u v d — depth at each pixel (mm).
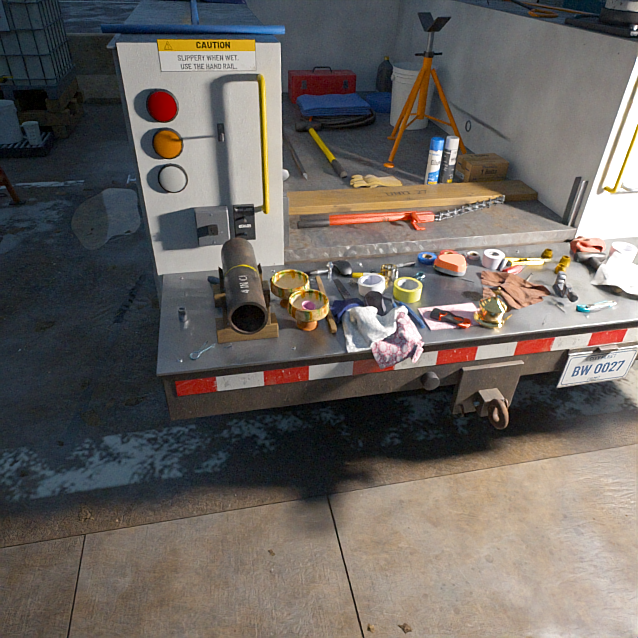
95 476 2214
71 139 5872
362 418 2536
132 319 3136
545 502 2180
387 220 2316
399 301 1927
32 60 5408
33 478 2197
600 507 2168
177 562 1920
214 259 2046
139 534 2006
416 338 1726
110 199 4560
